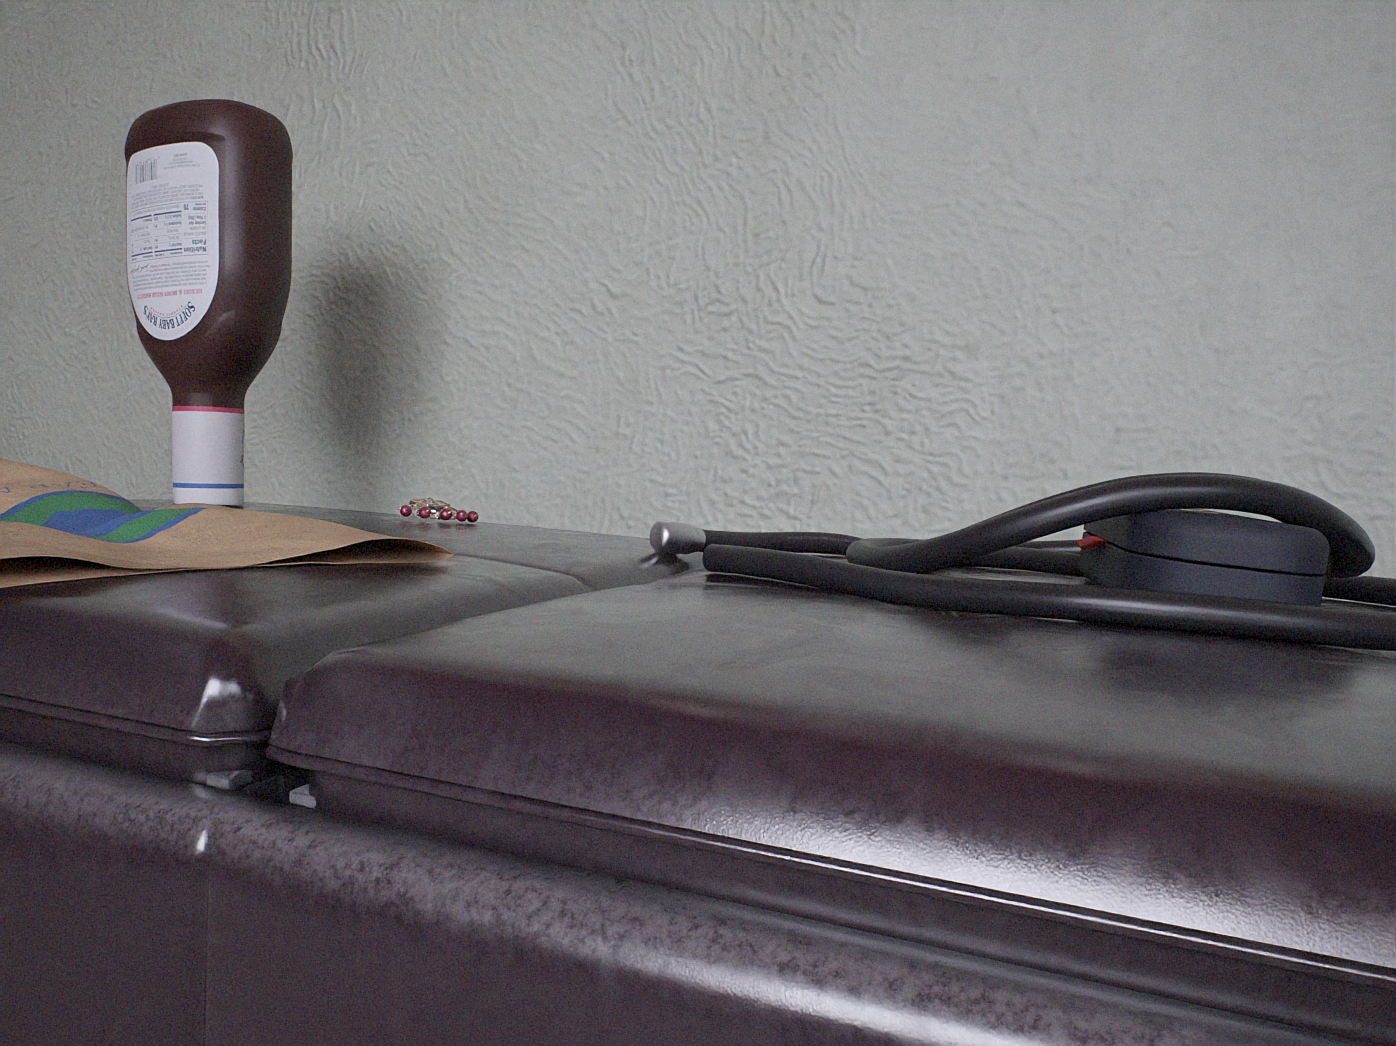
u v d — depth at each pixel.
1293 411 0.592
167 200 0.612
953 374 0.658
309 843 0.245
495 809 0.241
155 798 0.265
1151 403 0.618
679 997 0.206
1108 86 0.619
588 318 0.750
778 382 0.700
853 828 0.206
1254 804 0.187
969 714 0.223
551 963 0.216
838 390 0.685
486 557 0.482
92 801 0.268
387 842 0.243
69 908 0.267
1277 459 0.595
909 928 0.207
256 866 0.247
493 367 0.781
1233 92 0.596
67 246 0.935
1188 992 0.189
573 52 0.746
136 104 0.898
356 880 0.237
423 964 0.228
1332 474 0.586
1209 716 0.227
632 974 0.210
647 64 0.725
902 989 0.194
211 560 0.374
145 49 0.893
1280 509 0.378
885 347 0.673
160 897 0.257
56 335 0.944
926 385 0.665
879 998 0.194
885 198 0.669
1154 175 0.612
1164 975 0.191
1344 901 0.177
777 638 0.289
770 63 0.693
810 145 0.686
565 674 0.247
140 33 0.894
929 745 0.210
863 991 0.196
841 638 0.293
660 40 0.721
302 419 0.847
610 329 0.744
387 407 0.816
